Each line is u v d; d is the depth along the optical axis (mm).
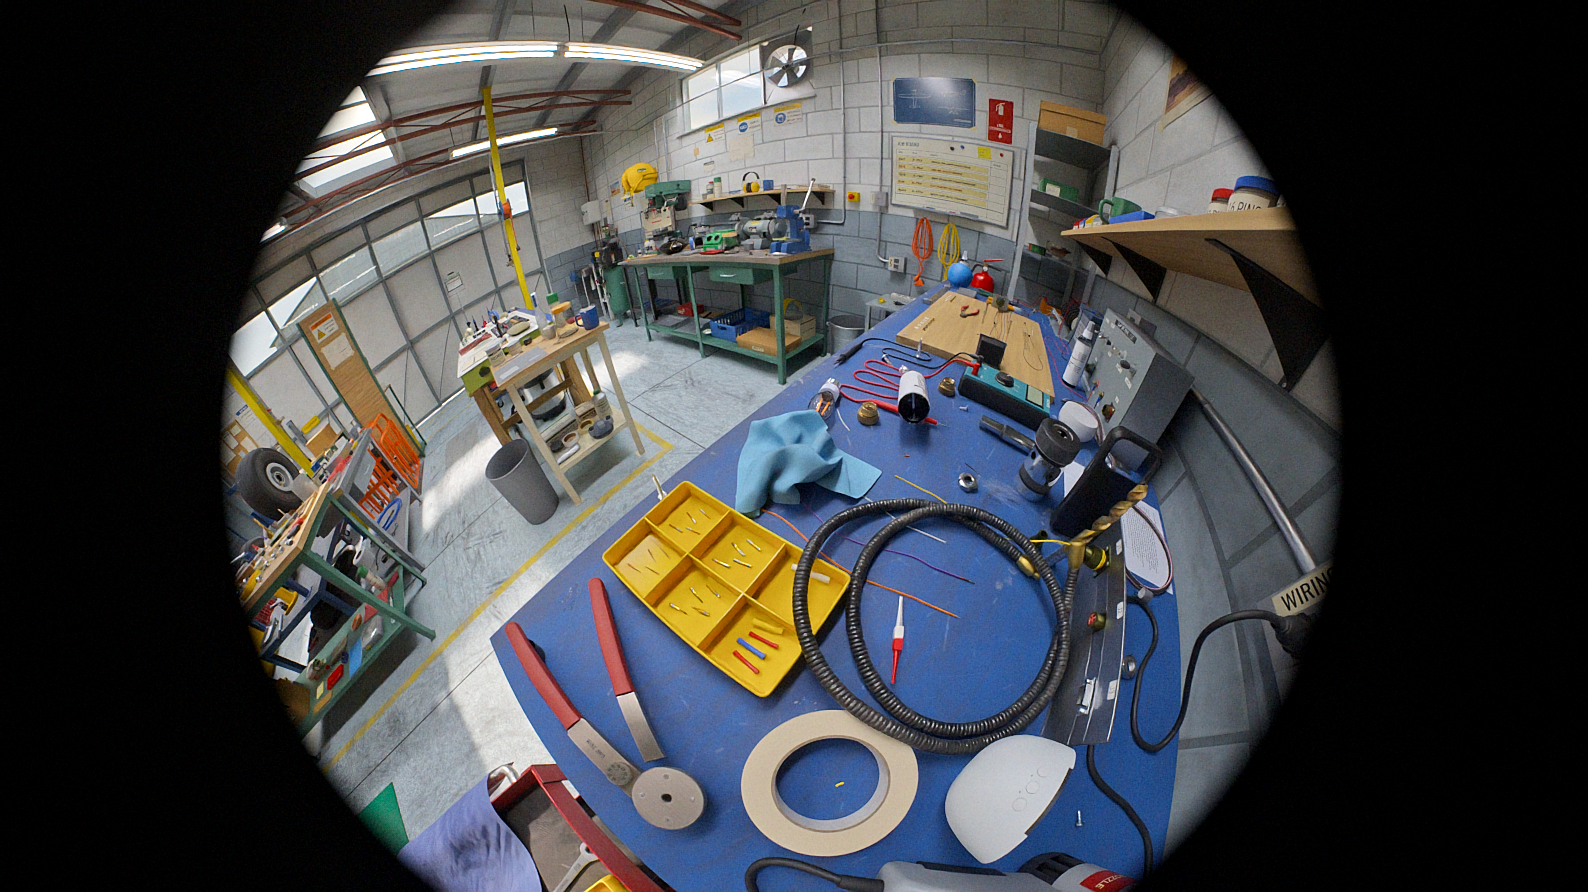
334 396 1087
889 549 291
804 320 2270
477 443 1947
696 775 143
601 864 104
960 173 1116
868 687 193
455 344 2550
